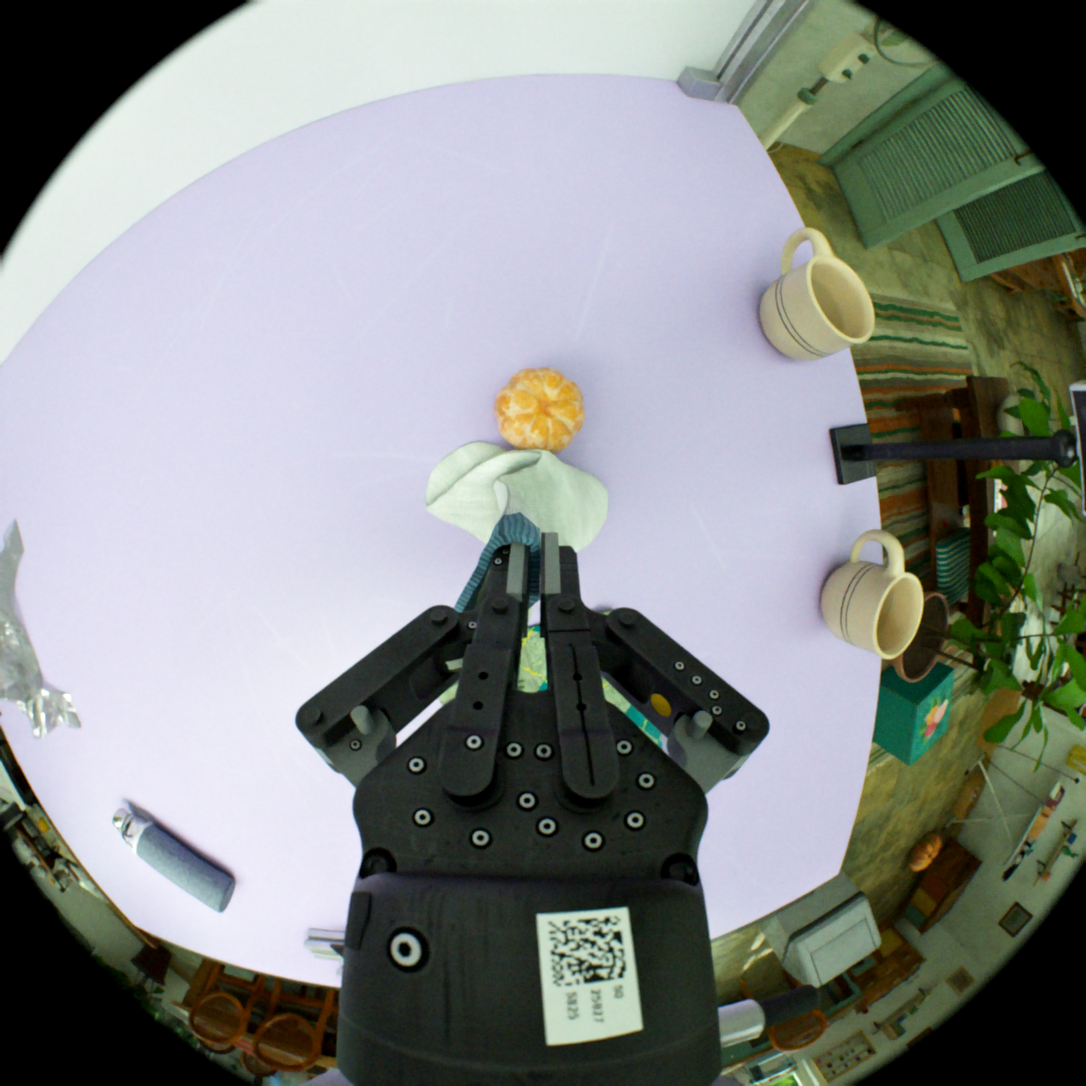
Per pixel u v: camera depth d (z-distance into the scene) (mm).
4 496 241
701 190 326
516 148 300
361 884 55
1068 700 472
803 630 399
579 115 299
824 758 433
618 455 352
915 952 1501
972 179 500
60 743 298
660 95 301
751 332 352
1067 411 1662
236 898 367
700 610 379
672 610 375
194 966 1331
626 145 311
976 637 859
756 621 389
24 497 254
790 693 408
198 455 304
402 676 109
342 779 360
